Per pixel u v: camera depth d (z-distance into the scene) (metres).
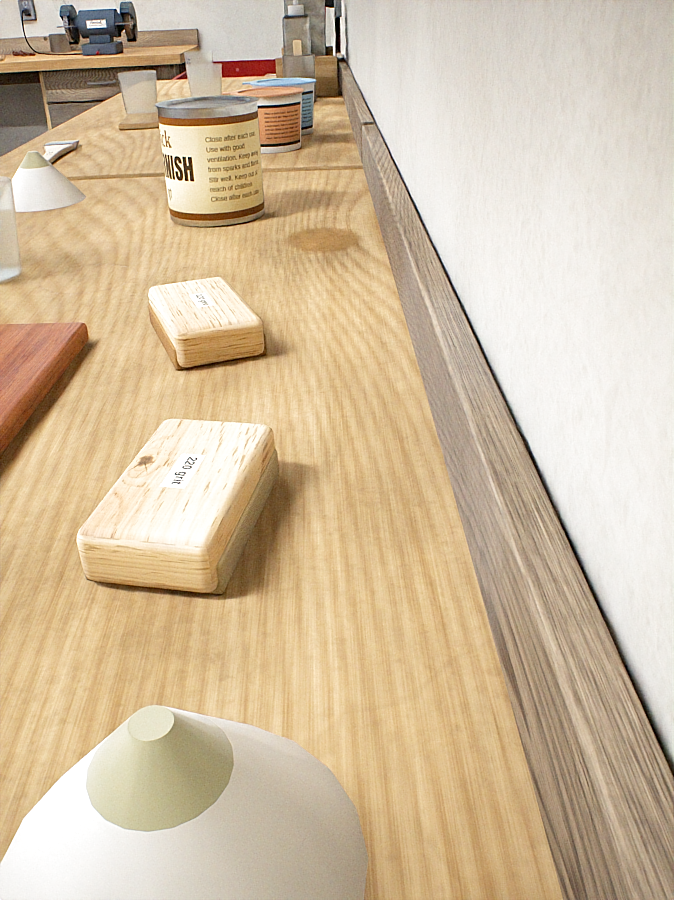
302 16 1.910
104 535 0.340
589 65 0.248
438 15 0.546
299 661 0.313
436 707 0.291
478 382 0.386
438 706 0.292
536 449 0.334
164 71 3.708
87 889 0.202
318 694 0.298
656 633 0.214
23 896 0.216
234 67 3.395
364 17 1.350
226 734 0.228
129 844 0.201
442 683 0.301
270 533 0.387
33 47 4.202
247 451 0.395
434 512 0.399
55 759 0.275
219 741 0.220
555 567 0.264
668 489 0.203
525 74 0.325
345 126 1.511
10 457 0.457
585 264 0.262
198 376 0.546
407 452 0.450
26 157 0.998
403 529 0.387
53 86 3.733
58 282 0.734
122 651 0.320
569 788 0.215
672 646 0.204
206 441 0.405
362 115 1.203
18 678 0.308
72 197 1.014
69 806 0.216
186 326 0.544
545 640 0.238
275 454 0.421
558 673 0.225
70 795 0.219
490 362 0.422
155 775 0.203
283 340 0.597
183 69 4.202
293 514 0.401
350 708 0.292
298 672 0.308
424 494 0.413
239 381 0.537
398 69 0.828
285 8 2.056
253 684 0.303
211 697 0.298
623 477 0.235
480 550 0.338
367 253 0.784
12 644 0.325
